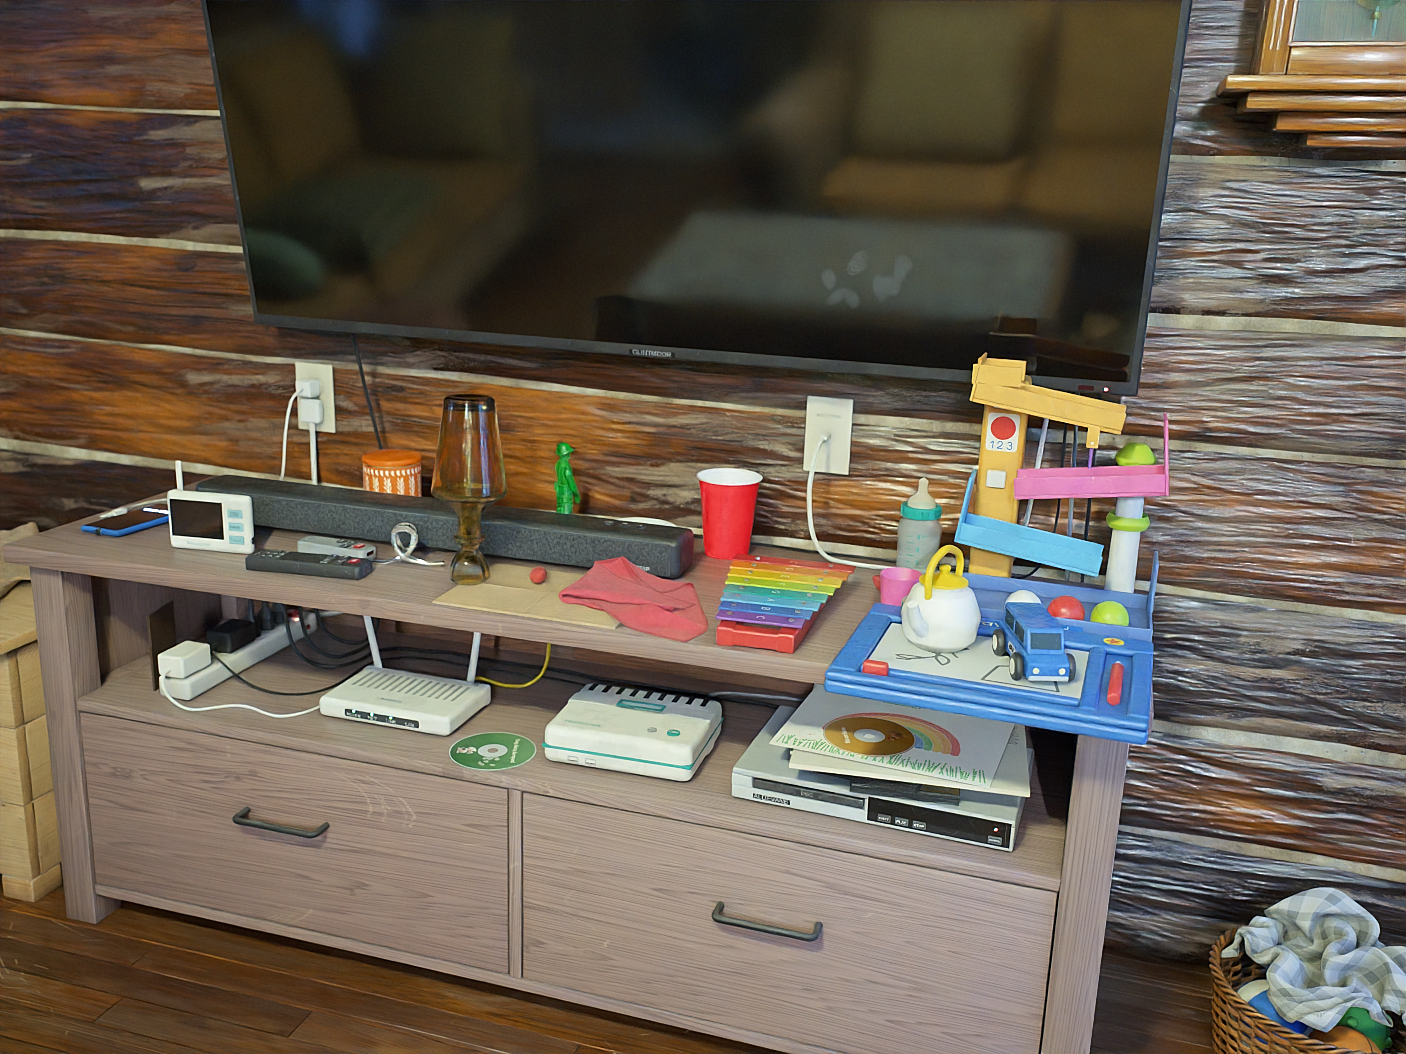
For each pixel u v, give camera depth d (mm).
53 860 2103
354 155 1895
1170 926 2000
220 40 1887
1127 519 1675
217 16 1874
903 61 1615
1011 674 1451
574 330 1900
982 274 1689
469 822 1771
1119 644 1545
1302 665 1847
